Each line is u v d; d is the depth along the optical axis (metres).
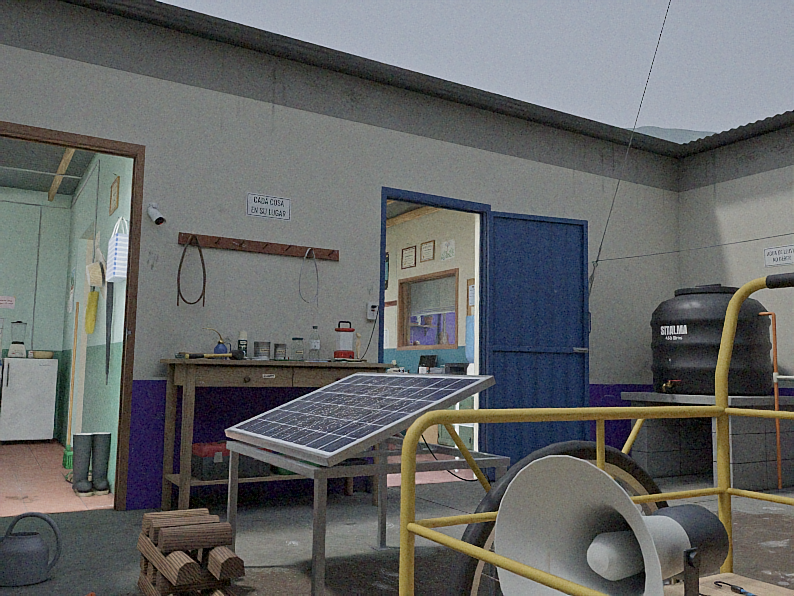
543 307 5.372
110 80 4.005
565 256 5.475
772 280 1.595
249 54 4.447
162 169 4.116
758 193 5.835
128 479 3.890
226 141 4.328
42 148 6.172
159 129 4.125
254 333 4.326
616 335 5.950
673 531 1.074
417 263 8.513
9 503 3.999
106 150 3.987
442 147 5.167
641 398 5.433
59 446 6.812
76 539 3.205
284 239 4.475
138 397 3.950
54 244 7.753
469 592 1.281
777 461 4.934
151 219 4.062
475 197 5.289
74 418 6.816
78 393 6.851
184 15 4.079
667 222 6.401
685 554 1.024
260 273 4.375
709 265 6.187
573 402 5.382
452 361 7.742
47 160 6.533
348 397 2.782
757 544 3.352
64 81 3.880
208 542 2.340
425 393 2.450
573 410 1.372
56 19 3.881
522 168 5.552
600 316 5.870
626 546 1.022
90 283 4.996
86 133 3.917
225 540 2.369
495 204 5.383
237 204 4.333
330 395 2.931
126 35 4.067
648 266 6.224
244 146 4.385
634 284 6.113
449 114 5.221
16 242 7.565
